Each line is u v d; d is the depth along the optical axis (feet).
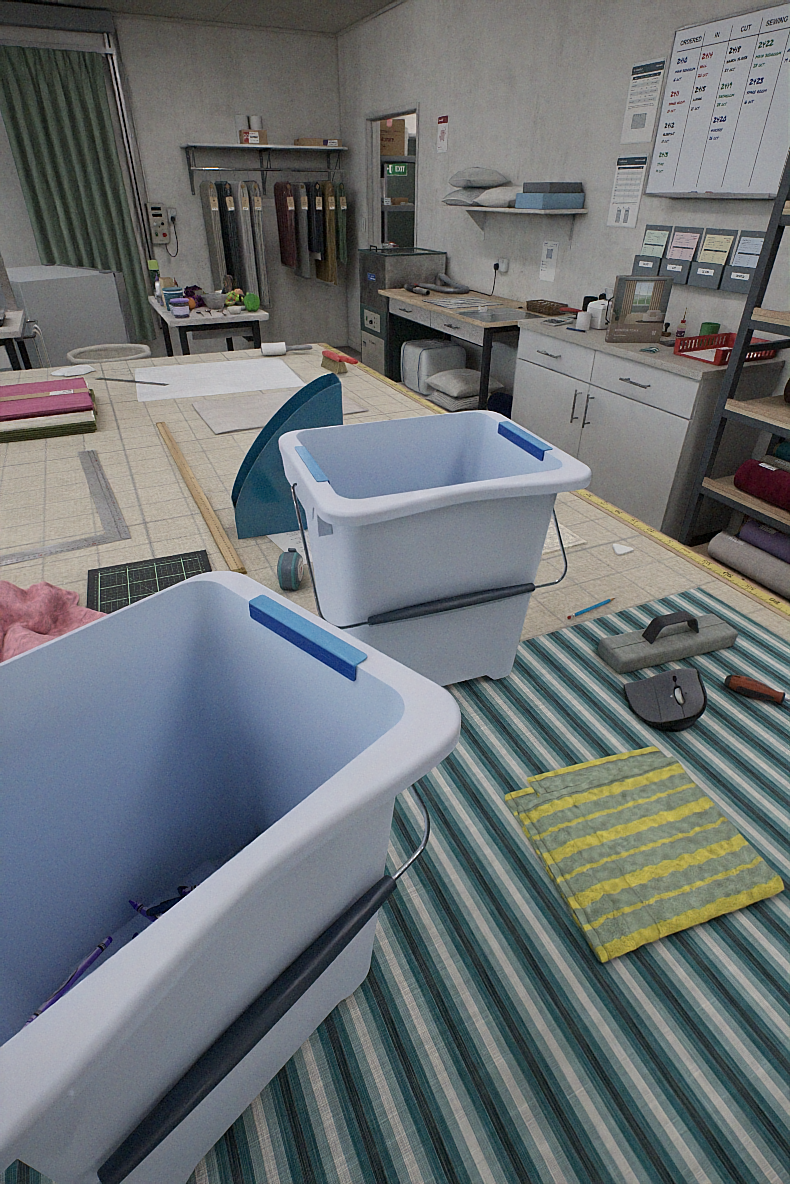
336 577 2.505
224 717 1.941
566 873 2.133
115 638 1.582
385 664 1.396
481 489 2.230
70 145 16.731
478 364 15.751
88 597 3.607
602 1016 1.791
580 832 2.243
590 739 2.694
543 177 12.164
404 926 2.009
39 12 15.505
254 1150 1.540
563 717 2.805
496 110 12.948
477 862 2.200
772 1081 1.661
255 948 1.188
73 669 1.524
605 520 4.483
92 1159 1.070
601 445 10.213
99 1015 0.802
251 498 4.098
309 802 1.081
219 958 1.094
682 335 9.858
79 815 1.683
